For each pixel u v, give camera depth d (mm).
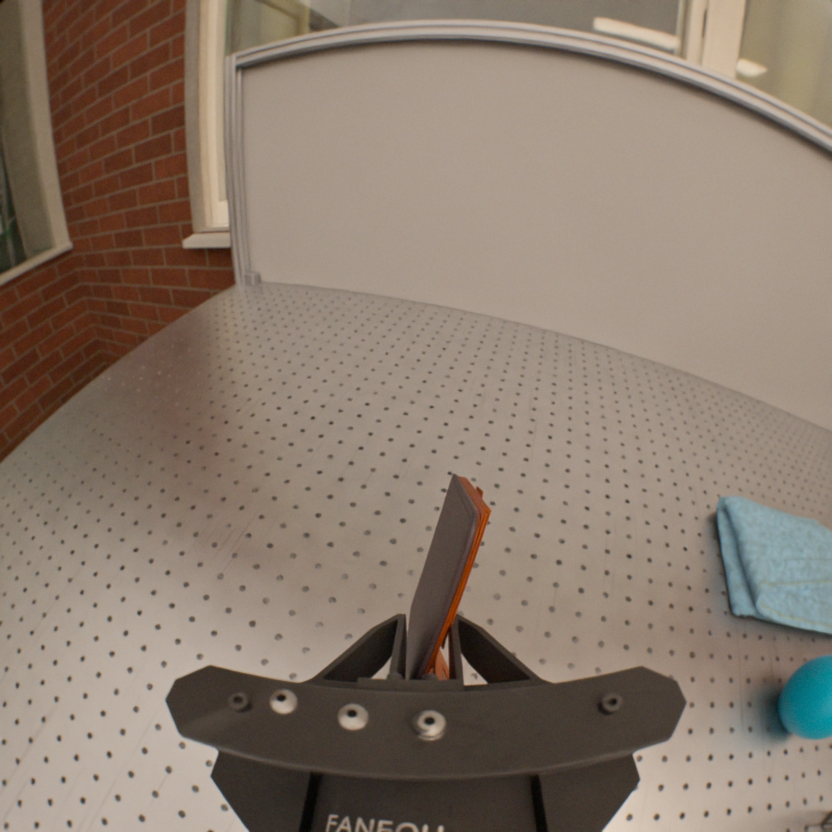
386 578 316
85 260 1147
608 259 578
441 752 53
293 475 397
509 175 548
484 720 60
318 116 556
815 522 333
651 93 368
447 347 619
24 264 929
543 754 50
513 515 375
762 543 298
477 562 333
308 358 573
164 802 138
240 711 58
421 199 621
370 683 73
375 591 306
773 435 509
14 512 295
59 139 786
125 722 176
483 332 670
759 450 473
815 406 536
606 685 63
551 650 267
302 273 789
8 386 999
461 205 608
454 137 531
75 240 1095
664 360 645
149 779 148
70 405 456
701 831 121
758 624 256
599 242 566
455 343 631
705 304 549
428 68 456
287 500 372
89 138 768
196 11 492
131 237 997
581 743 51
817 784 111
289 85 520
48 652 194
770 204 386
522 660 261
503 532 359
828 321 435
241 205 707
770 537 304
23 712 143
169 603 267
